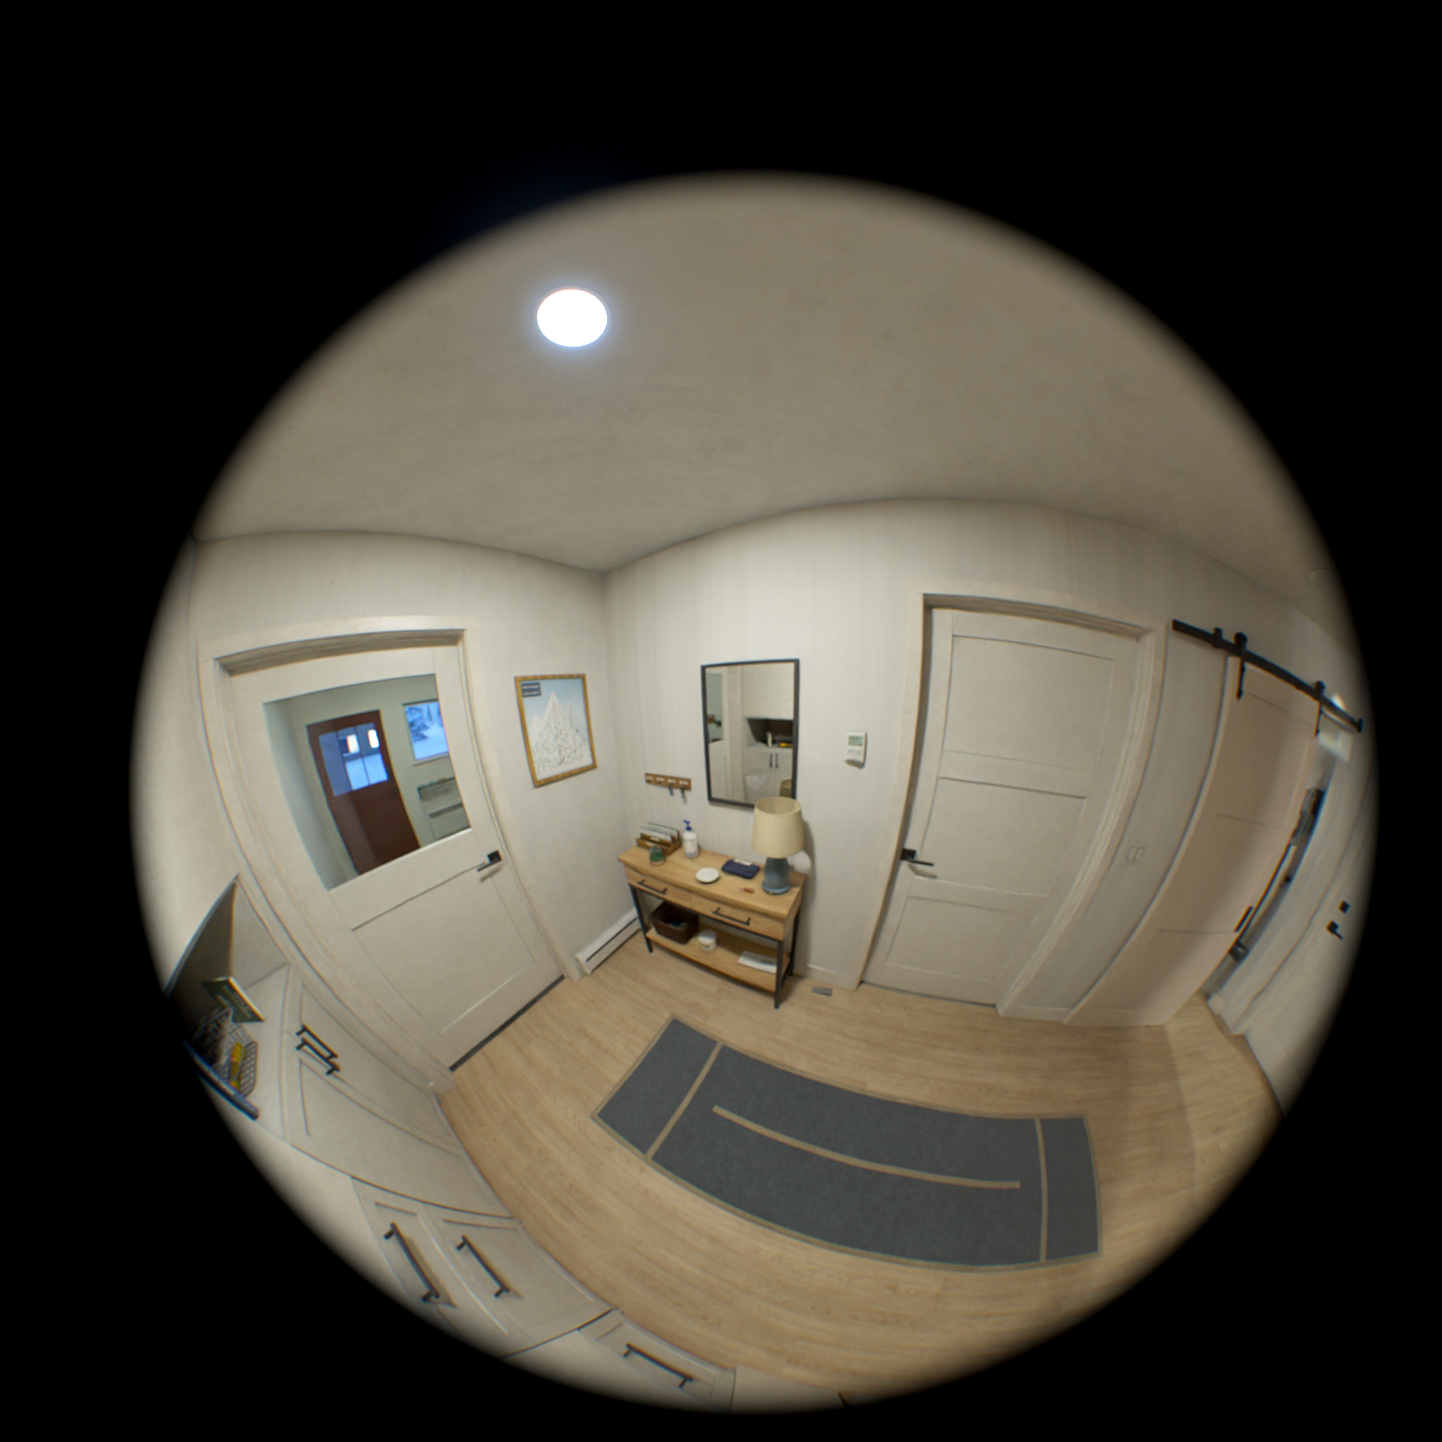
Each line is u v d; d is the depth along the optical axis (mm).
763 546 957
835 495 738
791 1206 483
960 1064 929
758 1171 620
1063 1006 924
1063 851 867
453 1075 696
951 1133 638
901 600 837
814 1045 1170
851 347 195
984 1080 814
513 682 1031
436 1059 663
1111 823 692
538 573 983
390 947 629
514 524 667
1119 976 705
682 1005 1400
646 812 1721
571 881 1460
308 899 348
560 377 203
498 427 263
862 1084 947
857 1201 471
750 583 1034
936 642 884
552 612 1114
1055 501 437
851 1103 867
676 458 550
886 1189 494
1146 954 625
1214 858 399
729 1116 842
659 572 1176
